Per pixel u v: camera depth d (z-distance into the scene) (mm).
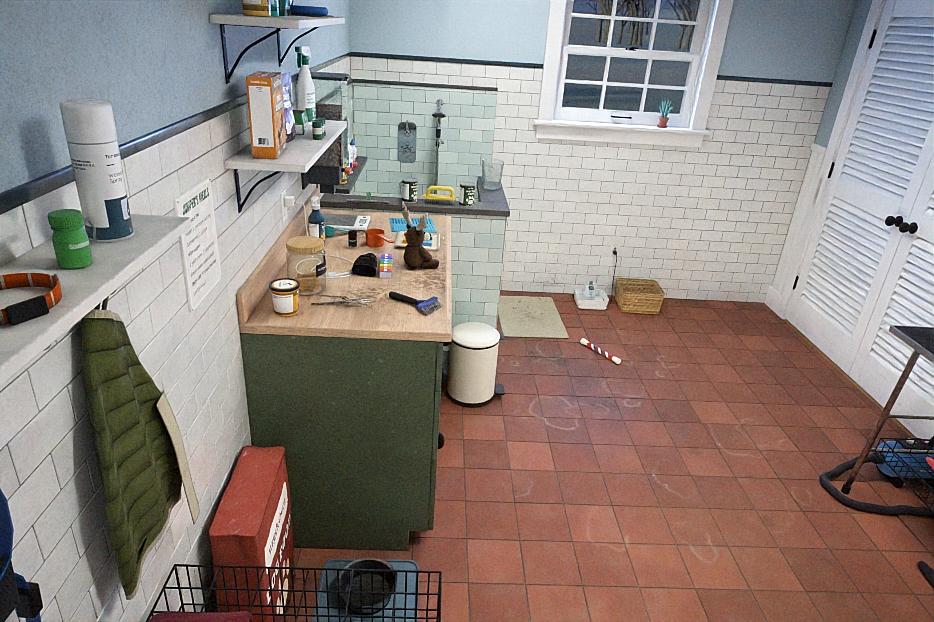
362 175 4121
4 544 798
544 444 2916
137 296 1233
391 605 2075
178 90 1379
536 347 3769
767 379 3591
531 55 3837
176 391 1443
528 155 4101
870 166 3592
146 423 1197
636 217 4301
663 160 4135
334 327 1892
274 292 1902
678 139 4062
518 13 3734
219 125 1641
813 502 2668
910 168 3261
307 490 2157
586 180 4184
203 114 1510
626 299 4240
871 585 2281
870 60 3599
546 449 2883
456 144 4048
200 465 1616
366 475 2135
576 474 2738
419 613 2059
